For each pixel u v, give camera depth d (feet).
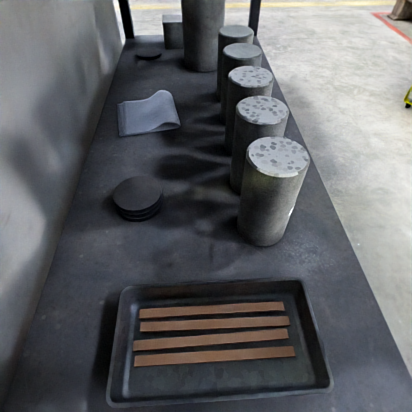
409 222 2.731
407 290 2.288
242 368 1.406
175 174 2.309
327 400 1.324
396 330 2.089
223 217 2.023
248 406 1.309
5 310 1.528
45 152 2.011
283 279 1.576
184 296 1.614
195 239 1.902
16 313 1.618
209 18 3.043
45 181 1.994
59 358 1.437
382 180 3.101
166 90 3.191
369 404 1.315
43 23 2.063
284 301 1.625
